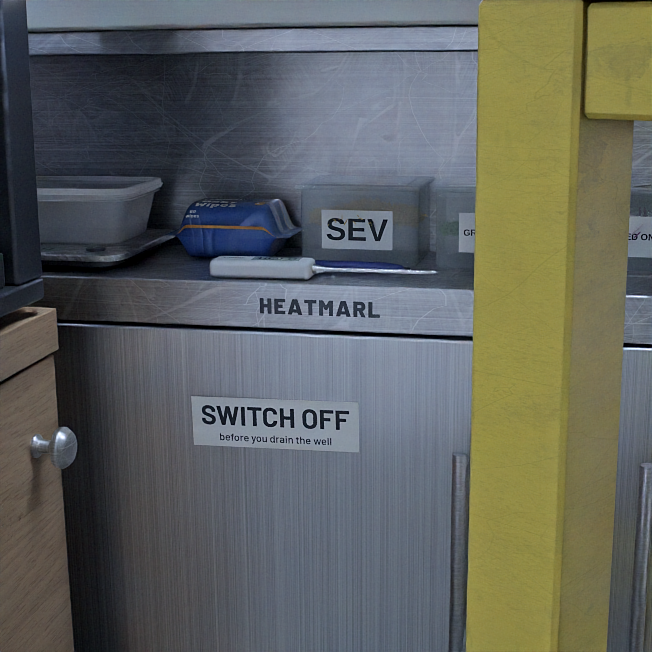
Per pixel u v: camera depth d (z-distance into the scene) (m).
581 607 0.336
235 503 1.056
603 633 0.350
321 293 0.995
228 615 1.084
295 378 1.017
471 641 0.349
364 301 0.988
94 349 1.052
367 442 1.016
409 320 0.984
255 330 1.019
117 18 0.958
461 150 1.121
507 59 0.305
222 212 1.097
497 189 0.315
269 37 0.955
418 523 1.023
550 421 0.316
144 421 1.057
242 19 0.936
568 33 0.292
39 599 0.981
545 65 0.298
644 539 0.944
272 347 1.015
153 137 1.183
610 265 0.319
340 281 1.006
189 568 1.081
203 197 1.187
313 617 1.066
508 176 0.312
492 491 0.334
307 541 1.050
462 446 0.999
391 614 1.048
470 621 0.348
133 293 1.031
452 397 0.991
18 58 0.898
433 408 0.997
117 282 1.032
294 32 0.950
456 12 0.900
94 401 1.063
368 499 1.028
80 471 1.083
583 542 0.331
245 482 1.049
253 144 1.163
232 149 1.169
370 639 1.058
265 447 1.037
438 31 0.925
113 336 1.045
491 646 0.344
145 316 1.034
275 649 1.082
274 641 1.080
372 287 0.984
